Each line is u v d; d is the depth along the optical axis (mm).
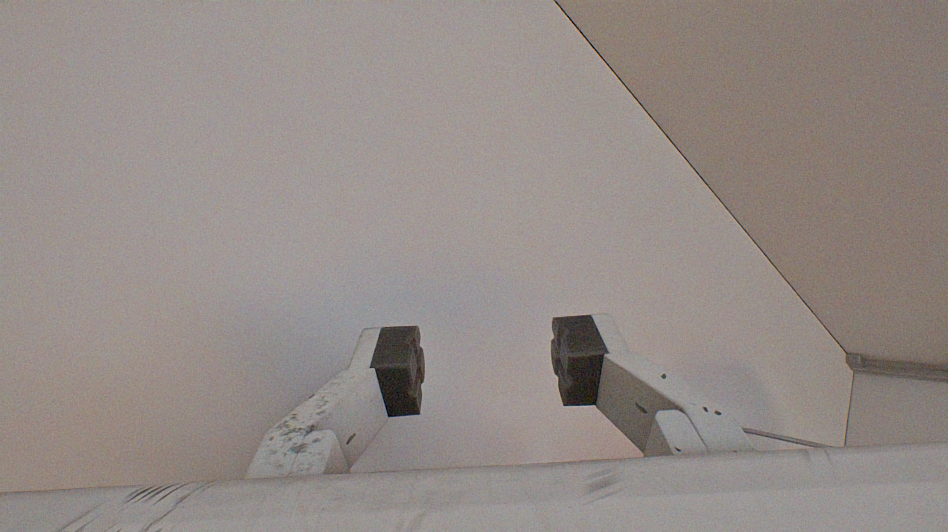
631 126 441
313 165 267
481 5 351
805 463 53
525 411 334
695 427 67
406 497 52
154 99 227
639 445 85
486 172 337
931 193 387
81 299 204
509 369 330
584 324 95
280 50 263
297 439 70
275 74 260
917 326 545
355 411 84
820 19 314
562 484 53
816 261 531
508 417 326
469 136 332
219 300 233
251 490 55
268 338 244
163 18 232
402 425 281
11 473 186
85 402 201
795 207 474
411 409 95
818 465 53
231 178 242
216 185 238
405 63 308
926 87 319
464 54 337
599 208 403
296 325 253
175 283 224
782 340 567
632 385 81
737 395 497
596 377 90
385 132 295
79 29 213
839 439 630
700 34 363
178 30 236
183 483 58
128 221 216
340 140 278
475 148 334
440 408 296
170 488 57
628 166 432
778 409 544
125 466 206
